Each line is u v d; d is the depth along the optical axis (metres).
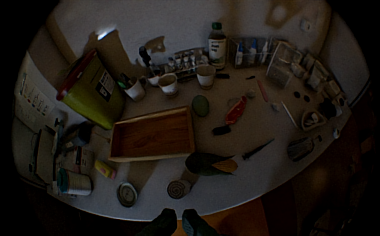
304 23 0.246
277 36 0.403
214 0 0.252
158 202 0.300
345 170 0.658
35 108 0.144
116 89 0.422
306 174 0.984
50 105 0.217
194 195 0.301
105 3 0.139
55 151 0.363
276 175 0.286
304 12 0.183
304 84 0.420
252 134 0.356
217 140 0.364
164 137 0.379
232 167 0.279
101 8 0.149
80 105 0.257
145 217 0.278
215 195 0.294
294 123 0.340
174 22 0.322
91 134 0.449
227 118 0.381
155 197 0.307
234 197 0.283
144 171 0.347
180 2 0.247
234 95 0.430
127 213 0.284
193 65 0.447
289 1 0.168
